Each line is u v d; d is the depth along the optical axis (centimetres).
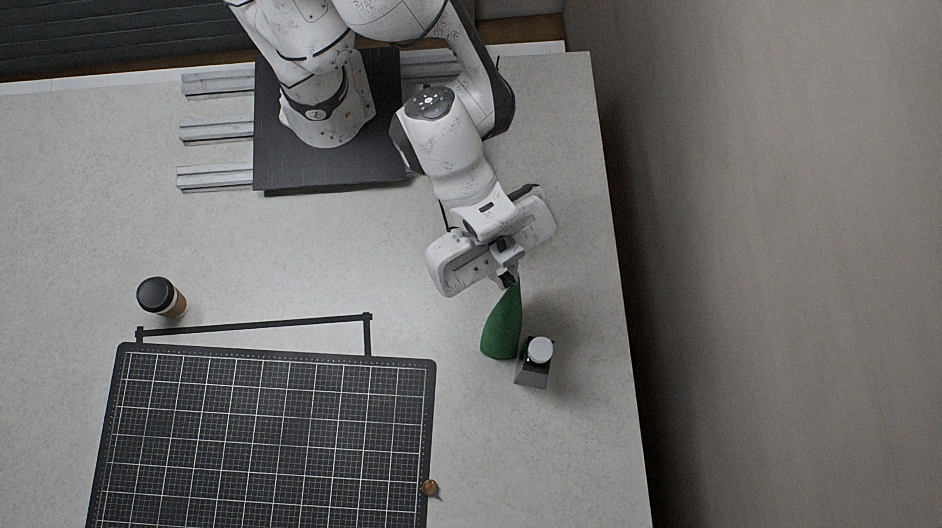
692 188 131.2
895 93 68.9
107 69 240.4
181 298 129.5
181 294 130.4
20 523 123.8
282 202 139.9
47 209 140.0
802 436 96.4
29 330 133.3
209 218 139.1
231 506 124.1
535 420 128.0
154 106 146.0
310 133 134.7
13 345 132.5
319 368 130.6
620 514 123.5
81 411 129.1
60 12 212.2
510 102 100.6
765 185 100.4
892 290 72.8
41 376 130.9
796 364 96.2
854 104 76.2
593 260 136.1
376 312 133.7
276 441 127.1
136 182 141.4
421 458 126.1
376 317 133.4
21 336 133.0
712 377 130.5
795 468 99.4
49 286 135.7
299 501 124.3
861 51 73.8
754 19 98.2
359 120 137.1
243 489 124.9
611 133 190.9
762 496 112.1
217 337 132.7
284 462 126.1
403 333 132.6
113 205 140.1
